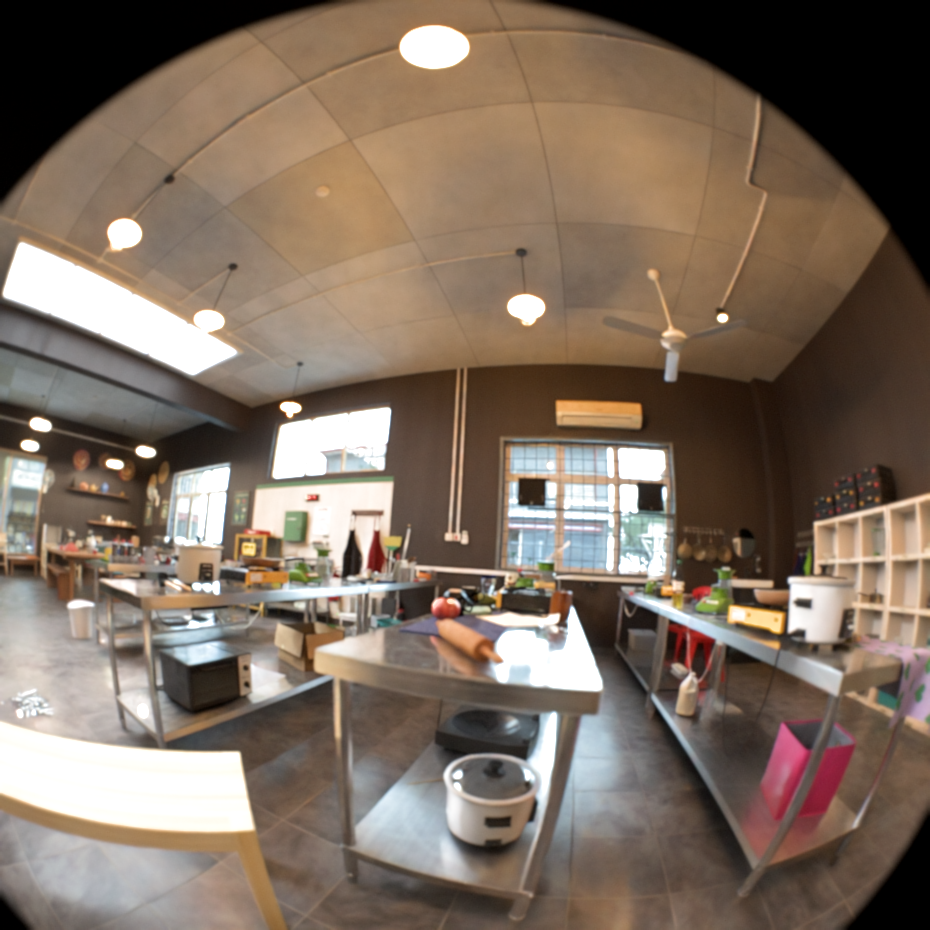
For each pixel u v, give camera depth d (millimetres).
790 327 1942
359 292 3080
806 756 527
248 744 1509
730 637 1043
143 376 3695
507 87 684
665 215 1470
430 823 894
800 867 332
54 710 1014
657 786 1224
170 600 1168
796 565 2825
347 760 757
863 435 1431
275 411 5826
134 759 567
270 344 3972
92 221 930
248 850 481
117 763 516
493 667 715
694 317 2592
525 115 914
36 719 837
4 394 2616
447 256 2532
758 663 2914
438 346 4178
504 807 753
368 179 1594
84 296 1815
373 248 2421
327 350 4264
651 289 2429
